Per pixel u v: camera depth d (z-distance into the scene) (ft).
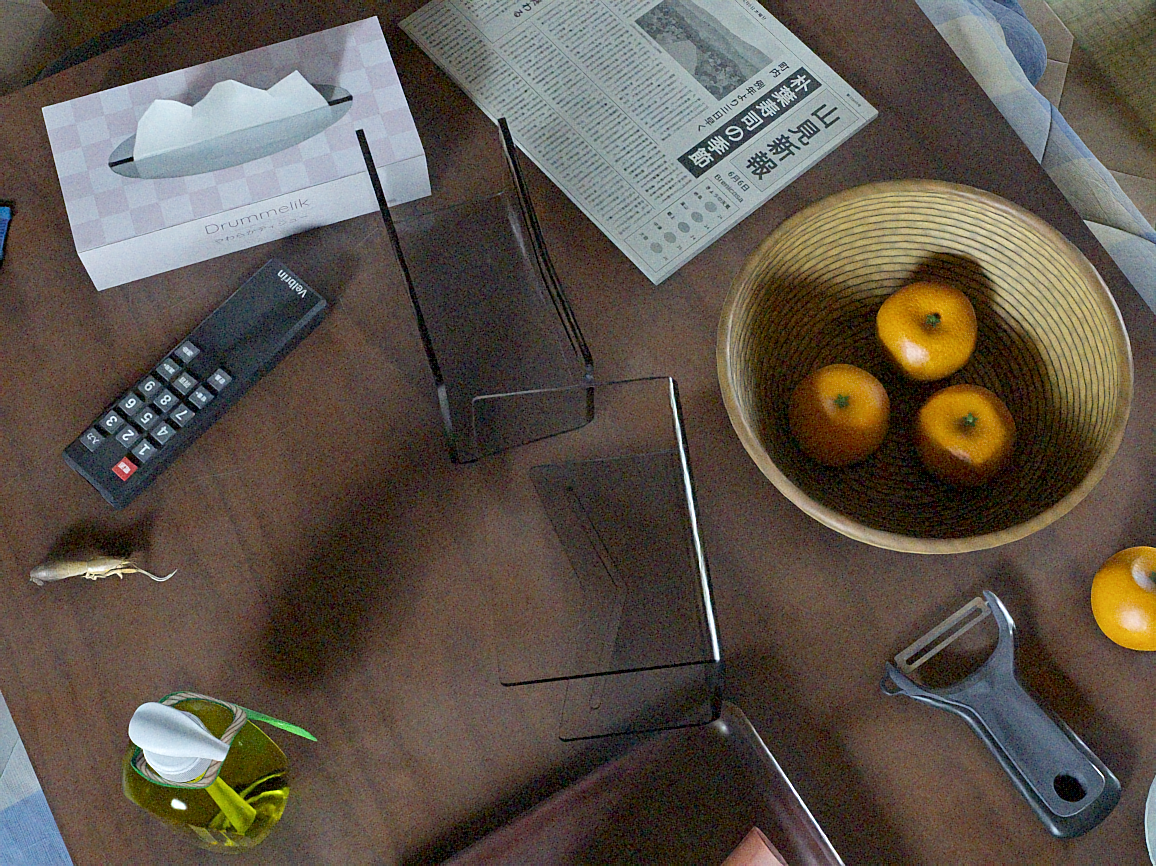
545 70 3.939
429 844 3.258
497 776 3.309
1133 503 3.525
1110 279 3.735
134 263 3.696
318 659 3.406
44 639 3.427
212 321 3.631
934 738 3.332
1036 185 3.832
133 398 3.554
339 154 3.686
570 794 3.224
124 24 5.443
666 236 3.761
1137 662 3.390
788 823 3.237
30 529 3.522
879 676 3.383
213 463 3.577
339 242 3.787
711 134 3.868
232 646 3.418
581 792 3.234
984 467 3.372
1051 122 4.052
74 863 3.259
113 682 3.390
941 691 3.324
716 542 3.498
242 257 3.774
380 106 3.734
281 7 4.045
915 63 3.966
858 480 3.508
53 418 3.622
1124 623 3.299
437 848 3.255
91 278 3.693
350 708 3.366
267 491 3.551
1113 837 3.253
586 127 3.876
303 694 3.378
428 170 3.860
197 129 3.656
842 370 3.435
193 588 3.468
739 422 3.289
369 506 3.536
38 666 3.405
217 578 3.476
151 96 3.750
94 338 3.697
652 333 3.691
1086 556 3.480
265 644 3.419
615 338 3.687
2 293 3.743
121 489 3.482
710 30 3.983
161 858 3.252
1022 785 3.253
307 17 4.032
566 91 3.916
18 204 3.834
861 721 3.347
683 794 3.270
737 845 3.230
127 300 3.734
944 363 3.482
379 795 3.297
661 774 3.285
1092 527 3.505
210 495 3.549
